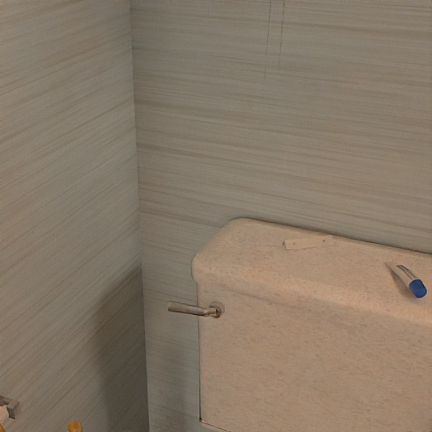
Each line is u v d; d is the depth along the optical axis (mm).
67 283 1049
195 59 974
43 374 1068
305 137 974
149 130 1084
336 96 917
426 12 807
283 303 933
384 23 835
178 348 1380
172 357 1406
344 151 961
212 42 947
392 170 947
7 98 793
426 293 874
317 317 931
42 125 869
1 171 823
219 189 1095
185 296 1279
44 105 860
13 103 805
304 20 874
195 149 1068
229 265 958
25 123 837
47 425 1133
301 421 1089
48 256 977
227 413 1161
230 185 1081
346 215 1022
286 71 926
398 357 913
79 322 1124
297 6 868
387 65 864
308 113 949
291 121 968
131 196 1154
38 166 888
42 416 1108
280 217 1076
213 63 966
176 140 1073
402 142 916
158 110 1054
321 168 993
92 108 962
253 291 944
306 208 1045
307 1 858
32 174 882
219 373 1101
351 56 876
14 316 945
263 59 930
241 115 997
